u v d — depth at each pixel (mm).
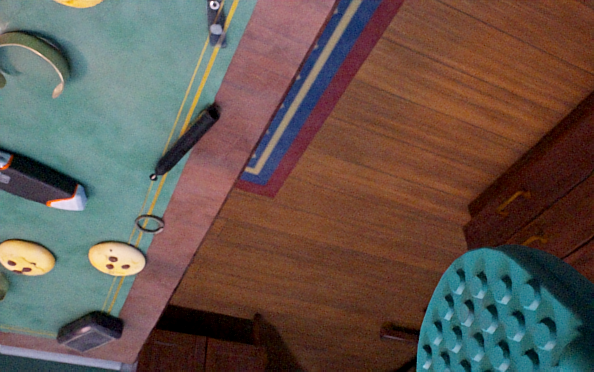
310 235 1944
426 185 1753
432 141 1599
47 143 508
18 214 588
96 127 495
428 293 2298
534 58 1382
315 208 1825
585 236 1310
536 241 1448
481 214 1681
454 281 73
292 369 2878
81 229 612
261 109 486
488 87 1449
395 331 2472
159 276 696
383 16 1272
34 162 527
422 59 1372
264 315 2400
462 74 1413
